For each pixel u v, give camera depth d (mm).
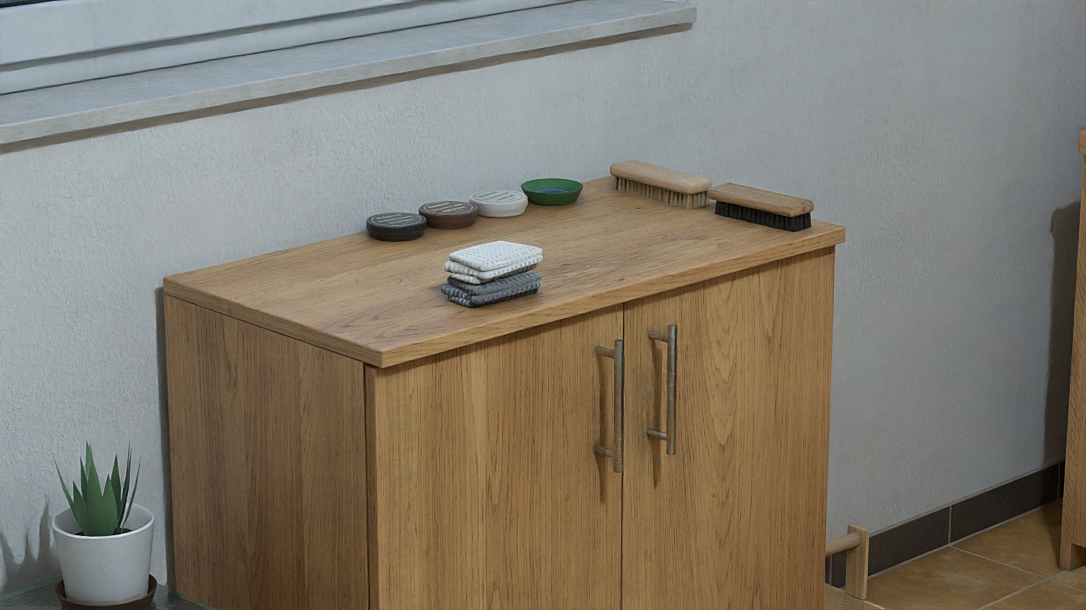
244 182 3306
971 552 4500
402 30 3591
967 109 4319
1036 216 4518
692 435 3352
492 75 3563
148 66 3314
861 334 4246
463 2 3662
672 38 3795
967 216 4380
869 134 4155
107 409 3230
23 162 3072
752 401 3421
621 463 3203
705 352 3336
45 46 3176
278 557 3157
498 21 3658
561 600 3244
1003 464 4604
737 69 3906
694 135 3870
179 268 3263
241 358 3133
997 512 4609
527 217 3503
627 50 3735
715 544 3429
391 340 2966
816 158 4076
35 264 3113
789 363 3458
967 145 4339
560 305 3113
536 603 3214
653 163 3821
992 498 4589
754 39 3919
